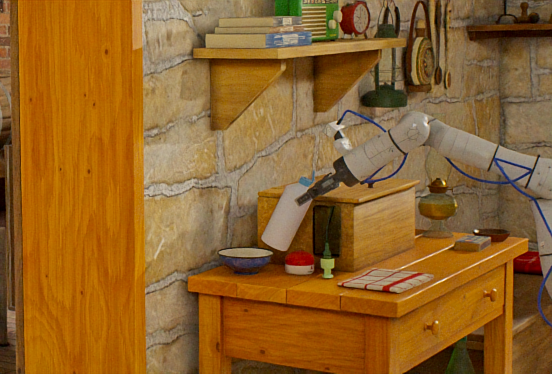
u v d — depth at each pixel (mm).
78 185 3201
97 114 3152
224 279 3260
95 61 3143
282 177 3745
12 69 3345
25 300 3323
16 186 3369
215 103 3394
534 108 5154
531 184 3078
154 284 3223
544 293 4415
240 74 3346
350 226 3303
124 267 3142
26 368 3339
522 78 5174
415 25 4498
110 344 3183
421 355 3217
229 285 3232
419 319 3186
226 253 3384
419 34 4429
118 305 3161
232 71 3359
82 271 3214
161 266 3242
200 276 3301
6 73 9010
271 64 3294
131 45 3081
